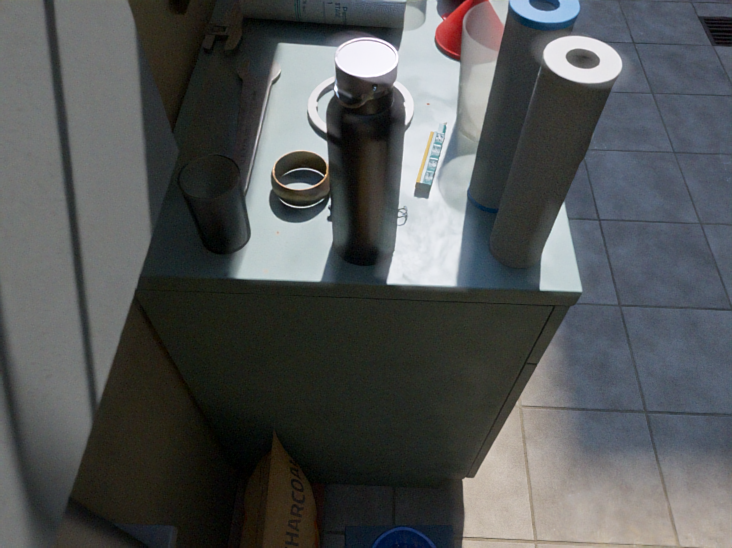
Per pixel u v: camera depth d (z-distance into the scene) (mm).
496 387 850
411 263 660
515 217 599
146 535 663
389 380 846
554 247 675
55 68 225
